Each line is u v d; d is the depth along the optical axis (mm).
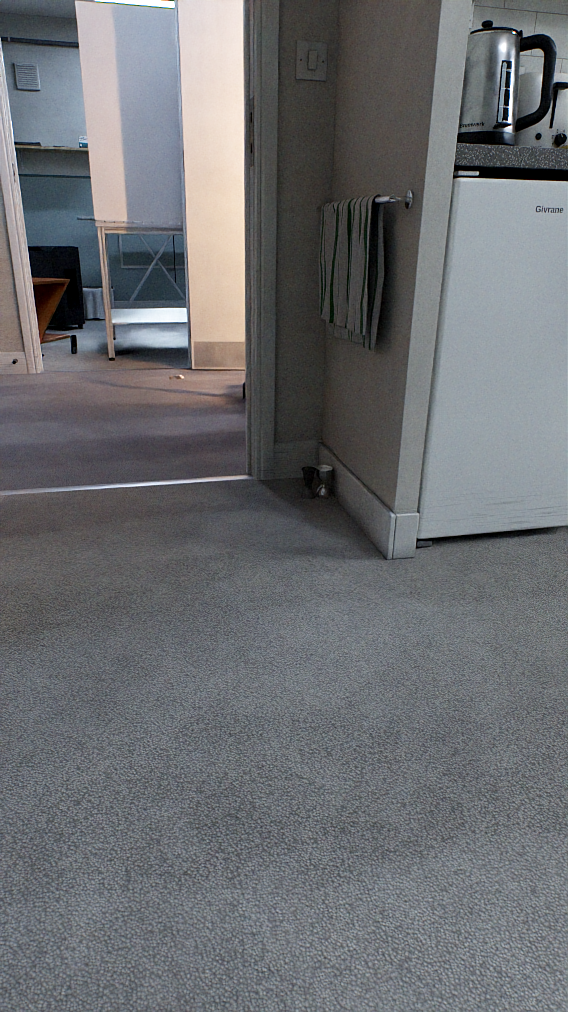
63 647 1209
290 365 1960
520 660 1191
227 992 659
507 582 1464
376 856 807
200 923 725
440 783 917
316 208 1758
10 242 3353
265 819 856
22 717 1032
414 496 1522
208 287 3594
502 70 1326
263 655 1194
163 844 819
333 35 1649
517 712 1058
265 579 1462
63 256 5119
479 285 1377
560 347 1479
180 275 6622
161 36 3435
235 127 3295
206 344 3715
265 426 2000
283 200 1775
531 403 1519
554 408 1538
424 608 1355
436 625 1296
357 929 721
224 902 748
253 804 879
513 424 1530
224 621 1299
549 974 679
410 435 1457
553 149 1296
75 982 666
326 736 1001
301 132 1719
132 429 2594
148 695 1086
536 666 1174
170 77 3516
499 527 1639
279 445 2043
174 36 3448
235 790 901
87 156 6034
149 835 831
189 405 2981
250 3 1609
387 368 1500
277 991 661
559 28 1756
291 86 1672
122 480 2047
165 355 4250
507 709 1065
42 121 5850
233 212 3450
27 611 1324
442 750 977
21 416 2759
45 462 2200
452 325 1399
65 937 709
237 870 787
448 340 1410
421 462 1491
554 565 1544
